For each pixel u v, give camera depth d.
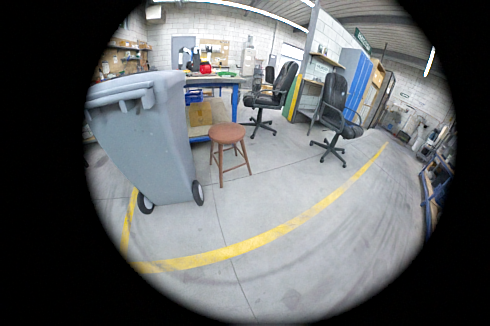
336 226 0.716
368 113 2.957
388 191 1.041
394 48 2.276
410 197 0.930
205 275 0.353
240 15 3.064
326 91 1.223
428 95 2.202
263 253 0.534
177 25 2.321
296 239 0.632
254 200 0.859
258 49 4.256
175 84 0.408
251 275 0.411
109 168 0.595
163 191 0.539
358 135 1.117
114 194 0.462
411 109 3.021
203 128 1.230
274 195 0.928
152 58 2.505
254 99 1.273
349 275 0.387
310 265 0.478
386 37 2.025
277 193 0.949
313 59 1.658
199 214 0.659
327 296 0.298
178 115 0.533
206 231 0.576
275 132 1.716
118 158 0.298
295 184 1.059
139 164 0.379
